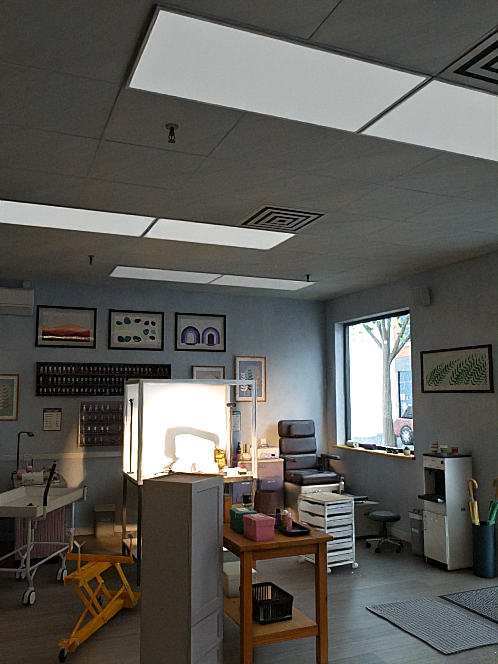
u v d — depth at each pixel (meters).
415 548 5.978
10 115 2.828
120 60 2.366
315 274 6.607
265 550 3.480
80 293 7.152
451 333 6.049
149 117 2.859
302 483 7.221
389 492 6.904
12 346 6.790
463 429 5.834
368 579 5.197
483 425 5.591
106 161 3.396
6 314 6.774
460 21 2.117
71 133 3.030
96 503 6.974
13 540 6.536
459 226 4.720
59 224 4.615
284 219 4.470
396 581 5.137
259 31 2.167
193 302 7.703
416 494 6.453
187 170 3.538
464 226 4.720
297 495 7.236
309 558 5.629
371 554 6.014
